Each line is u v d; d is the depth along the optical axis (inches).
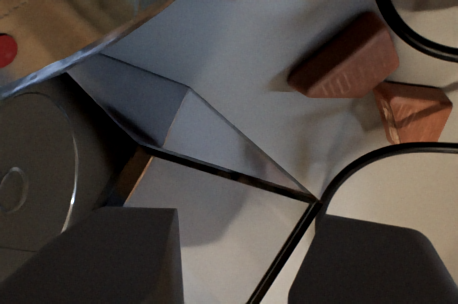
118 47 13.55
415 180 18.83
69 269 5.61
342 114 16.73
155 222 6.08
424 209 19.50
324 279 5.49
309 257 5.70
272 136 16.07
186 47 14.19
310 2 15.04
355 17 15.73
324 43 15.65
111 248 5.81
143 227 6.03
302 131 16.40
